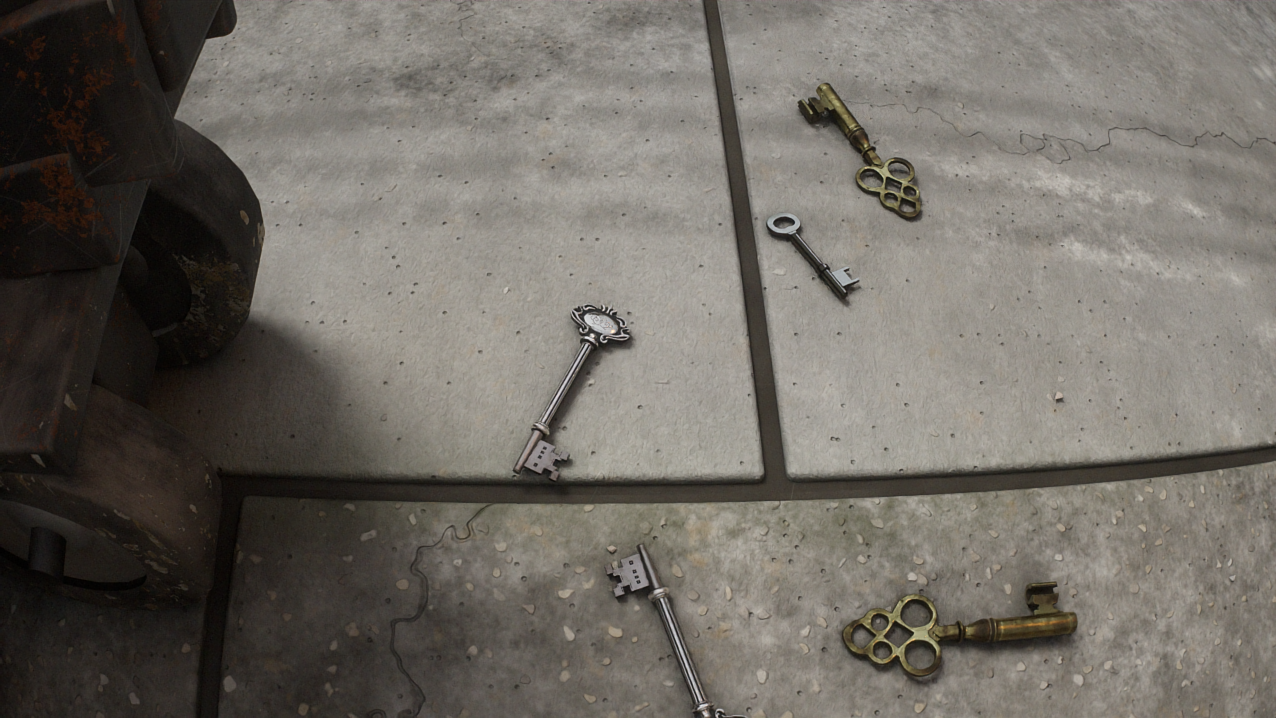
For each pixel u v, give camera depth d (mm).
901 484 483
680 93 646
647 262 552
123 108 211
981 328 542
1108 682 410
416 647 408
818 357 521
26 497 276
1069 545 458
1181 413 515
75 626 385
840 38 705
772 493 476
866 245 574
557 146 606
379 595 422
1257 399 526
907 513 466
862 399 507
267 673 391
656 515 458
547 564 439
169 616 399
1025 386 519
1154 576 447
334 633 408
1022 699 407
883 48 703
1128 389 523
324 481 461
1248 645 417
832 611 433
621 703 401
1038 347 537
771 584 440
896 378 516
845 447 488
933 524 463
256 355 495
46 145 213
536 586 432
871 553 452
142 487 304
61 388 237
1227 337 556
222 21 271
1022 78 701
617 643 418
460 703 394
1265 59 824
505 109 625
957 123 655
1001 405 510
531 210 571
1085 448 496
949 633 418
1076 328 548
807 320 536
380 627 412
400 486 463
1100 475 492
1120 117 688
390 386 490
